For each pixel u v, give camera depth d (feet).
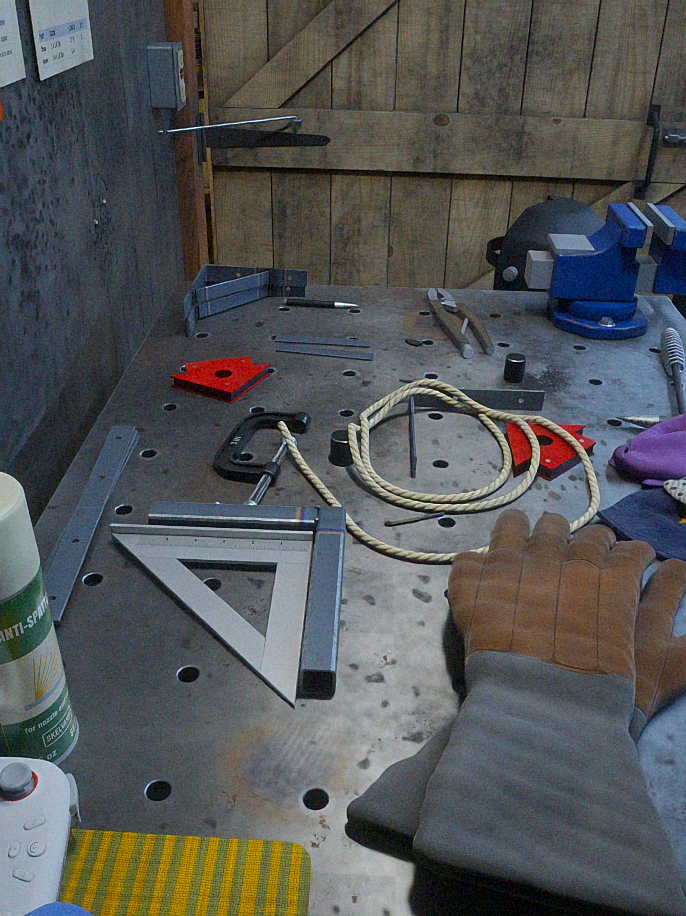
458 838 1.513
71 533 2.472
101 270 4.200
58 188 3.574
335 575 2.249
